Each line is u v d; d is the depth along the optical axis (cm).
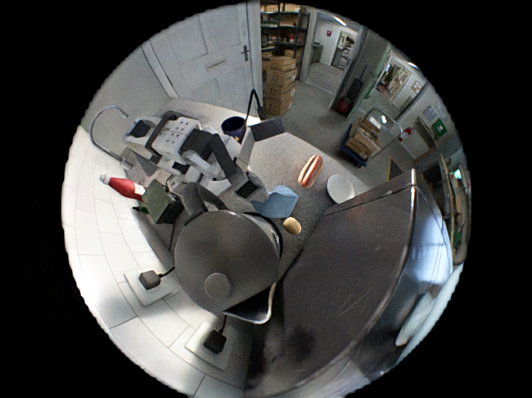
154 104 44.6
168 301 15.5
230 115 42.9
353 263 10.4
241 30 33.0
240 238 10.2
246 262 9.6
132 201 30.9
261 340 12.3
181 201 34.1
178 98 51.6
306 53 123.6
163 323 10.3
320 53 215.5
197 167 12.2
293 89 125.8
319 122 158.0
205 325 15.7
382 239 8.4
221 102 94.0
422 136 97.6
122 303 6.7
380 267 6.8
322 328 7.3
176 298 17.8
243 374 8.3
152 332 7.2
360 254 10.2
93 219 10.0
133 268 14.4
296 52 118.9
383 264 6.7
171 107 48.5
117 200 22.7
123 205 24.5
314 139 148.5
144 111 41.6
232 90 91.7
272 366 6.3
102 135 22.0
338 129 155.7
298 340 8.0
